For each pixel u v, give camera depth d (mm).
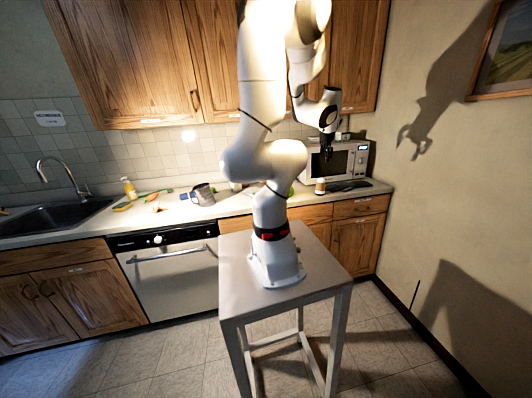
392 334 1225
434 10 875
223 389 1026
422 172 1042
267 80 397
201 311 1346
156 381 1078
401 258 1274
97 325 1214
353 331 1258
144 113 1060
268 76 370
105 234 978
